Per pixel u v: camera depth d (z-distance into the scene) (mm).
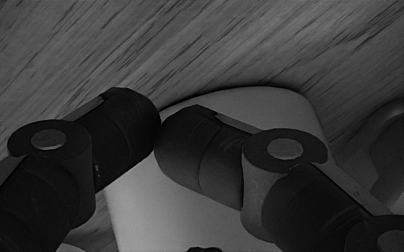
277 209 172
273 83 323
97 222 388
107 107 194
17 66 265
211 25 276
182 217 296
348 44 313
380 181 376
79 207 180
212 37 283
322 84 335
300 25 292
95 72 280
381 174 377
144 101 199
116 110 194
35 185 171
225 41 287
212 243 289
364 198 167
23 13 243
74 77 279
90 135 187
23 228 163
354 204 164
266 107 311
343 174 174
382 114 366
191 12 267
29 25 248
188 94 311
